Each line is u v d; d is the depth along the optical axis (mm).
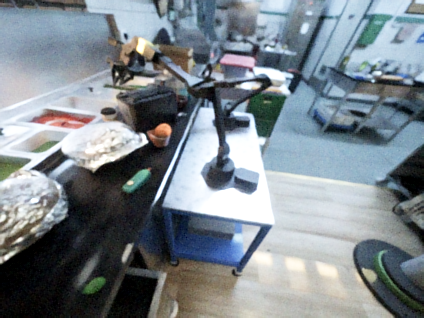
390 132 3069
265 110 1537
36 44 868
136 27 1754
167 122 962
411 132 3134
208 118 1303
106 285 385
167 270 1137
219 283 1109
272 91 1494
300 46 5027
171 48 1769
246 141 1099
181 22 3215
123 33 1513
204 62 3214
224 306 1027
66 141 611
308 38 4893
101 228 477
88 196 552
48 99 937
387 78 2285
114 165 668
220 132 674
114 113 800
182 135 878
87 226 479
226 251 1056
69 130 758
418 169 1830
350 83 2368
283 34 5179
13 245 357
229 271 1165
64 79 1021
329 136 2775
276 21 5261
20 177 500
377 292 1125
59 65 986
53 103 941
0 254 347
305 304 1075
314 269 1230
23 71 825
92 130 670
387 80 2315
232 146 1041
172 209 677
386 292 1131
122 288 760
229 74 1605
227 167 769
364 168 2197
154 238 729
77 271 400
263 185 812
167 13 2503
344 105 3975
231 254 1046
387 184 2002
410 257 1229
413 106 3614
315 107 3735
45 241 443
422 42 3367
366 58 3607
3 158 624
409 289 1077
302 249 1328
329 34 4432
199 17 4441
